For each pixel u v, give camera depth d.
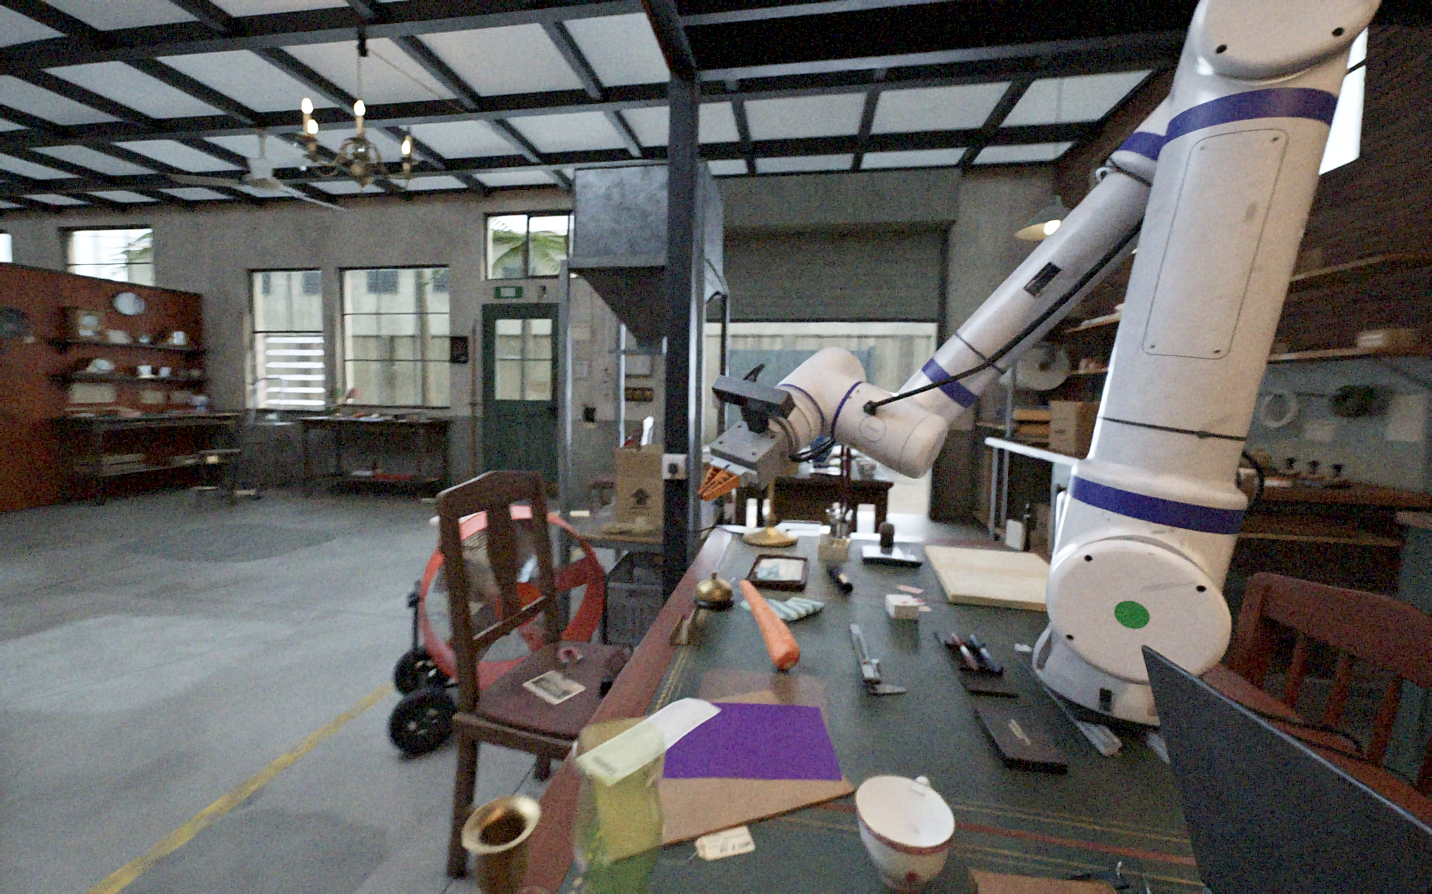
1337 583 2.362
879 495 2.714
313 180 5.520
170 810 1.584
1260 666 0.972
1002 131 4.395
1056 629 0.629
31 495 5.284
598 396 5.892
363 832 1.506
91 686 2.218
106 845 1.462
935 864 0.481
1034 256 0.793
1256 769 0.395
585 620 2.261
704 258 2.340
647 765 0.656
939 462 5.268
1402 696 1.656
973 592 1.205
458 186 5.947
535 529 1.667
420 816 1.563
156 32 3.374
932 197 4.850
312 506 5.502
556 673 1.463
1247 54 0.528
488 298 6.041
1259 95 0.534
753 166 5.047
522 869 0.313
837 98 4.038
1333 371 2.354
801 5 1.704
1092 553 0.604
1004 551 1.603
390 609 2.998
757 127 4.508
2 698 2.123
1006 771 0.662
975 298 5.209
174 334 6.270
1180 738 0.470
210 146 4.967
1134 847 0.558
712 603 1.138
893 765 0.669
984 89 3.885
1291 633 2.570
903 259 5.246
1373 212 2.255
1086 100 4.013
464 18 3.056
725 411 3.129
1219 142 0.554
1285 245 0.543
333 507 5.472
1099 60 3.396
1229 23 0.534
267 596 3.157
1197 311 0.565
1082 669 0.764
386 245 6.213
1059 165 5.010
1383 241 2.214
